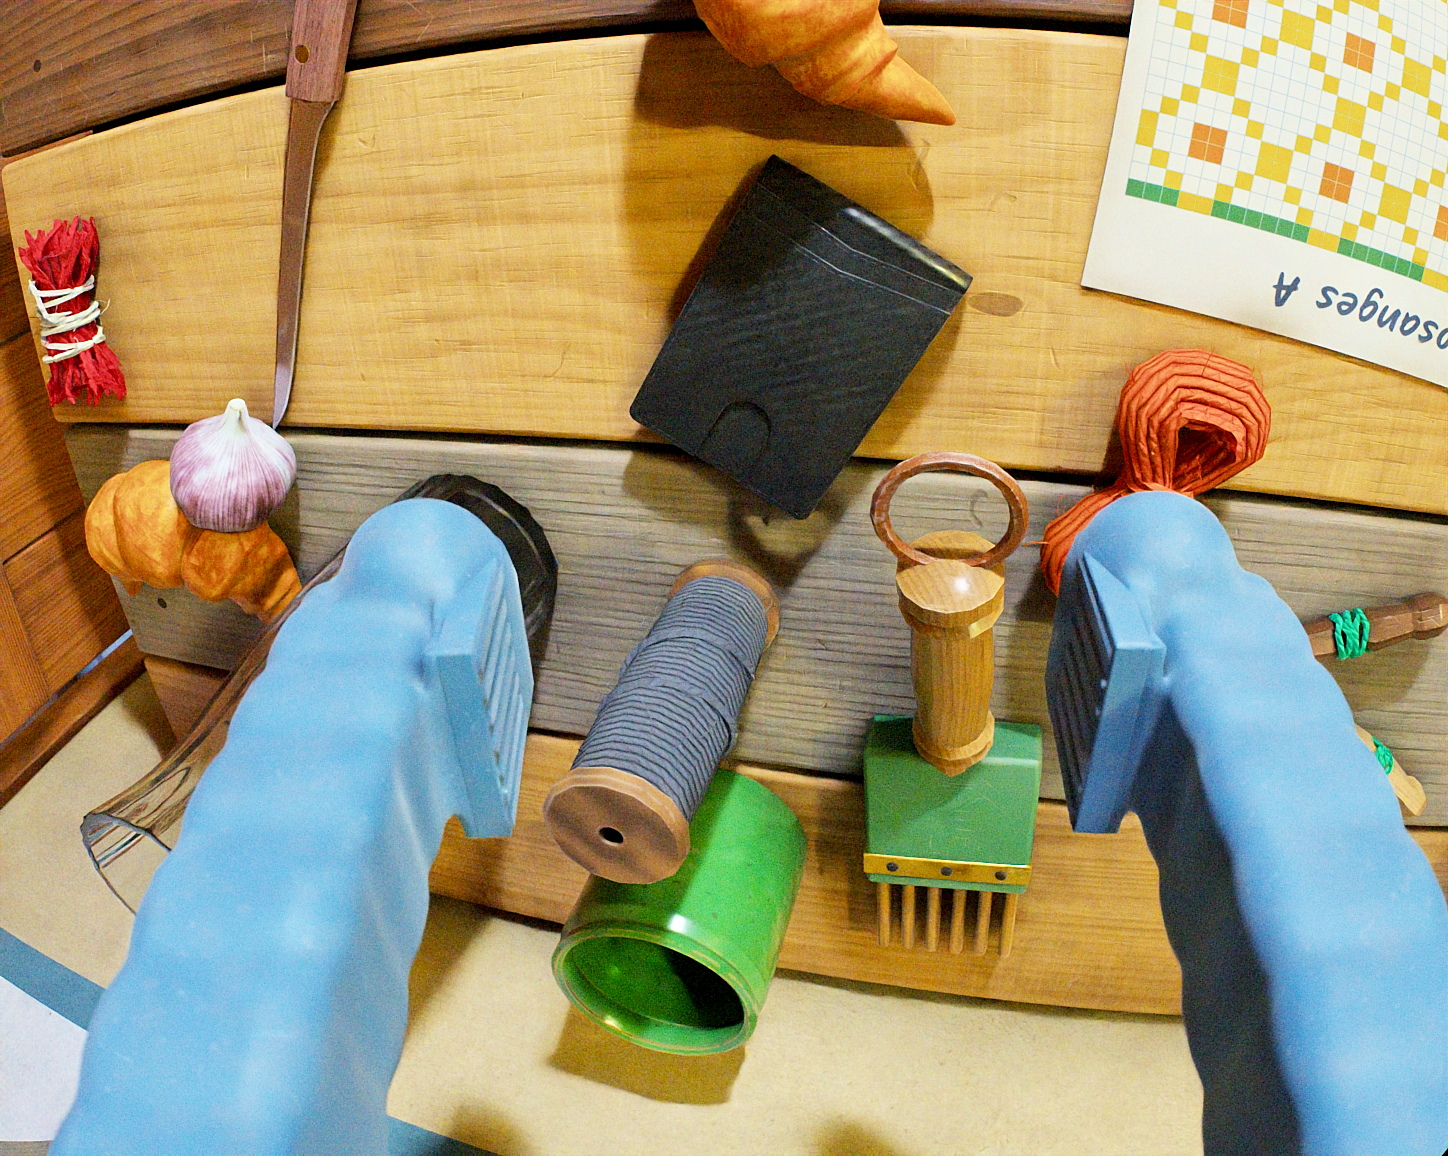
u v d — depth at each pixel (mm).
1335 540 301
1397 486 284
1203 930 108
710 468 357
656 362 326
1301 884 91
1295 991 80
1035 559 339
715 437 336
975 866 387
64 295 368
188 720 541
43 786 658
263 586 419
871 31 242
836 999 498
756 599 367
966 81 265
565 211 320
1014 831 372
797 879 418
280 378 384
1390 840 94
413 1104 444
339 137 326
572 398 357
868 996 498
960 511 338
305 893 97
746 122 289
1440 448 272
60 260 361
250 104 327
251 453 369
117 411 428
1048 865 411
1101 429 308
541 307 341
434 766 144
